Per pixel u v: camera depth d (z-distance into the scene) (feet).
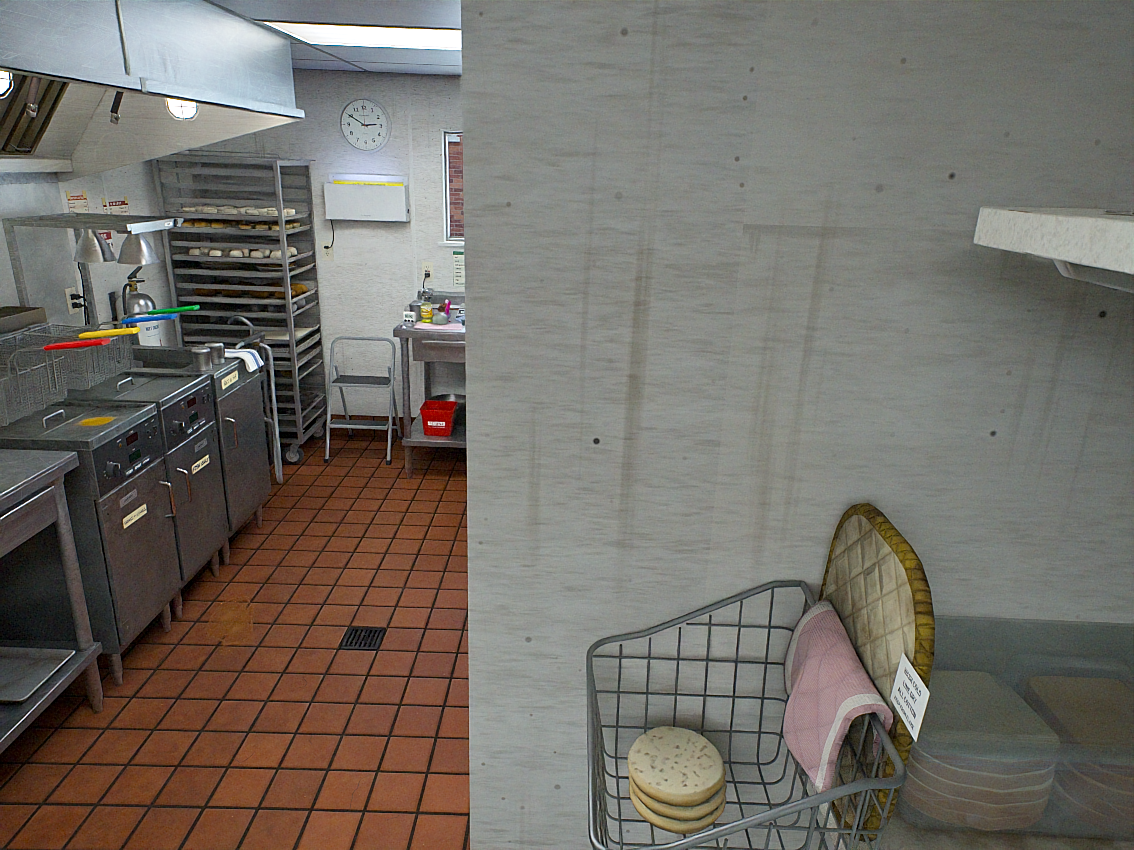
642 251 2.017
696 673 2.437
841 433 2.171
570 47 1.865
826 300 2.051
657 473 2.219
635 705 2.480
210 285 14.283
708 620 2.374
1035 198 1.962
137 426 8.754
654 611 2.367
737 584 2.332
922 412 2.147
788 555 2.298
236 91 9.220
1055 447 2.175
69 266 11.799
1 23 5.543
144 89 7.089
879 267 2.021
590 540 2.292
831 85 1.884
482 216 1.995
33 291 11.052
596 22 1.847
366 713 8.627
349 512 13.438
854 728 1.949
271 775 7.748
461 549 12.288
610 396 2.146
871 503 2.239
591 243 2.012
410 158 15.189
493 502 2.257
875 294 2.044
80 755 7.953
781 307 2.059
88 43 6.488
